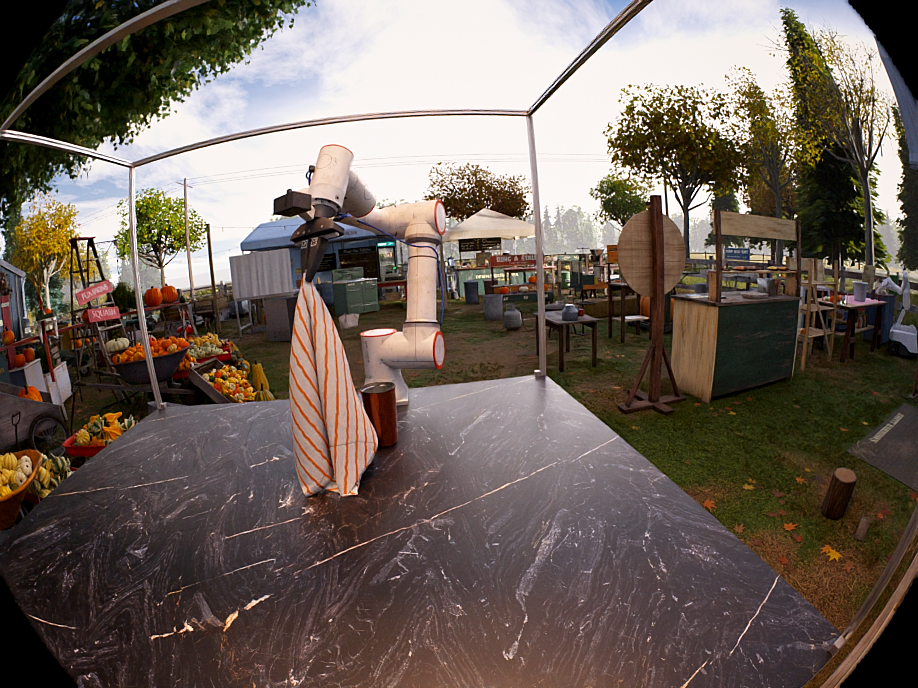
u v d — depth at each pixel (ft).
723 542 1.590
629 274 9.657
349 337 23.542
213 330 31.562
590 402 11.088
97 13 3.999
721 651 0.970
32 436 6.357
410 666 1.175
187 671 0.942
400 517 2.186
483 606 1.486
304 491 2.387
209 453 2.976
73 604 0.981
